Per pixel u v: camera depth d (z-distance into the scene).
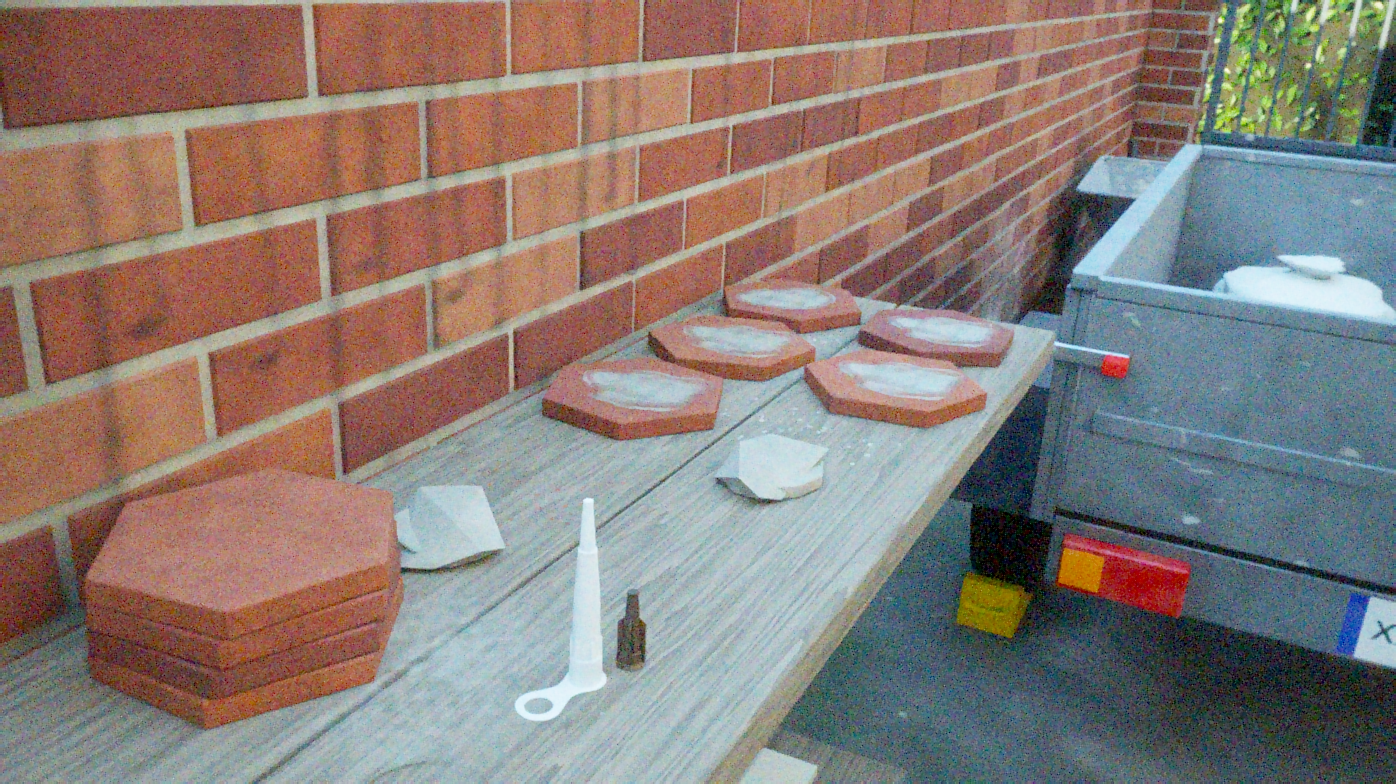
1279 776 1.897
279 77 0.775
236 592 0.618
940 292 2.510
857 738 1.940
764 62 1.463
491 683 0.673
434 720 0.639
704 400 1.072
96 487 0.715
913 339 1.279
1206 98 7.138
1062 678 2.134
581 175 1.133
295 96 0.790
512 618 0.740
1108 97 4.141
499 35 0.974
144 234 0.705
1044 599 2.403
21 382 0.654
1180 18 4.721
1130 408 1.554
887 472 0.982
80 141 0.660
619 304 1.250
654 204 1.285
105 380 0.706
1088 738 1.969
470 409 1.045
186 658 0.618
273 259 0.803
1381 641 1.509
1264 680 2.159
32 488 0.672
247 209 0.773
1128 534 1.624
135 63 0.677
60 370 0.674
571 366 1.144
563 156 1.104
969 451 1.061
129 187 0.689
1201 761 1.925
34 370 0.663
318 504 0.719
